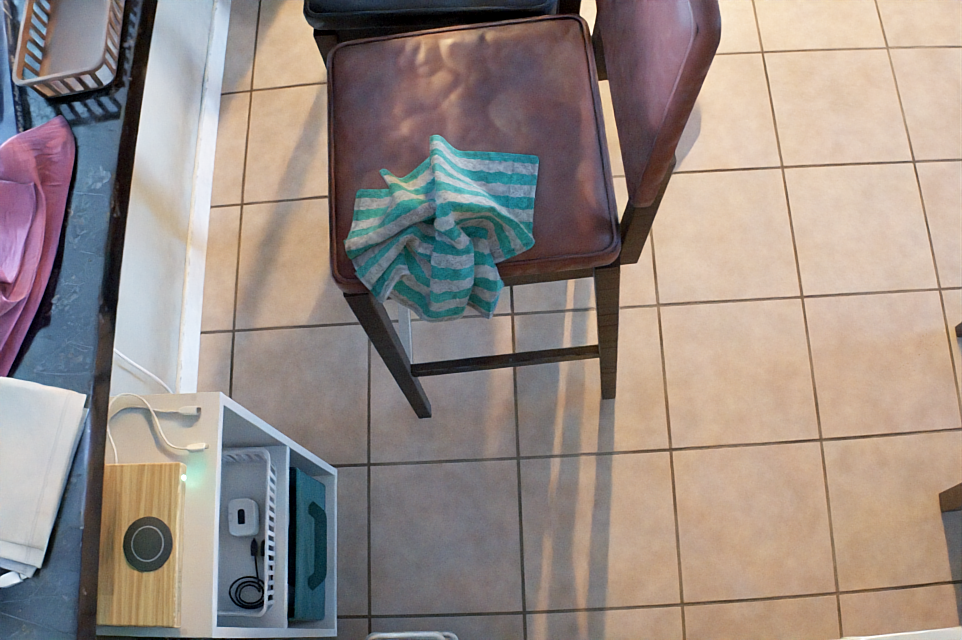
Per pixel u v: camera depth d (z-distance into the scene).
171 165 1.929
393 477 1.887
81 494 0.823
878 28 2.120
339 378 1.962
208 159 2.116
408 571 1.826
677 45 0.801
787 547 1.776
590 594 1.783
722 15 2.162
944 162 1.999
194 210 2.021
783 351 1.899
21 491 0.819
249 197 2.116
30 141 0.911
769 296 1.937
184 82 2.012
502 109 1.267
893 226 1.962
